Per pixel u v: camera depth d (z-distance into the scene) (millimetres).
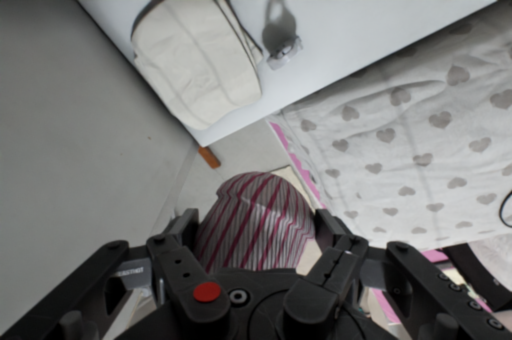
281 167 1486
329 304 64
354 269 85
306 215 144
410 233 407
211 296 66
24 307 147
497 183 315
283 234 135
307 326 58
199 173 1551
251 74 304
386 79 299
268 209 132
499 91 266
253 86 316
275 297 78
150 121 316
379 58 303
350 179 381
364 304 2583
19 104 188
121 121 273
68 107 223
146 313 1416
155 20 278
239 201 139
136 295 216
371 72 315
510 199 325
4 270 145
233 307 74
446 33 296
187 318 61
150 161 288
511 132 277
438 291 79
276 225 134
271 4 274
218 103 332
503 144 286
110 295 103
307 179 864
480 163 303
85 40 273
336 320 69
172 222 141
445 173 318
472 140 288
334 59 306
